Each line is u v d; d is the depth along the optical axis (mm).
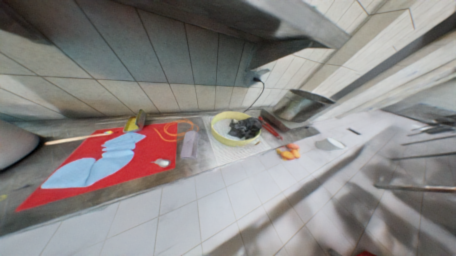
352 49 488
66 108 368
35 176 237
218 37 327
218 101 610
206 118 564
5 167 242
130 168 285
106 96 376
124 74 333
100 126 392
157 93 433
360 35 459
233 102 669
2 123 247
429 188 883
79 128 369
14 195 207
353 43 482
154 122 464
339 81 691
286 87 716
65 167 260
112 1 212
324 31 183
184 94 483
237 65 438
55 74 281
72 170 256
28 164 254
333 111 2069
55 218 192
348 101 1714
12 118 341
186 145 338
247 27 287
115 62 299
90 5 208
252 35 351
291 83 692
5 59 233
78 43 246
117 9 222
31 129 334
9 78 260
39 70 265
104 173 263
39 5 192
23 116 346
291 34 271
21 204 198
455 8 563
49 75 279
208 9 219
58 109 362
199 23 281
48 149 291
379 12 405
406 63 1148
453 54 1293
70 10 206
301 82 721
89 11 214
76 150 301
